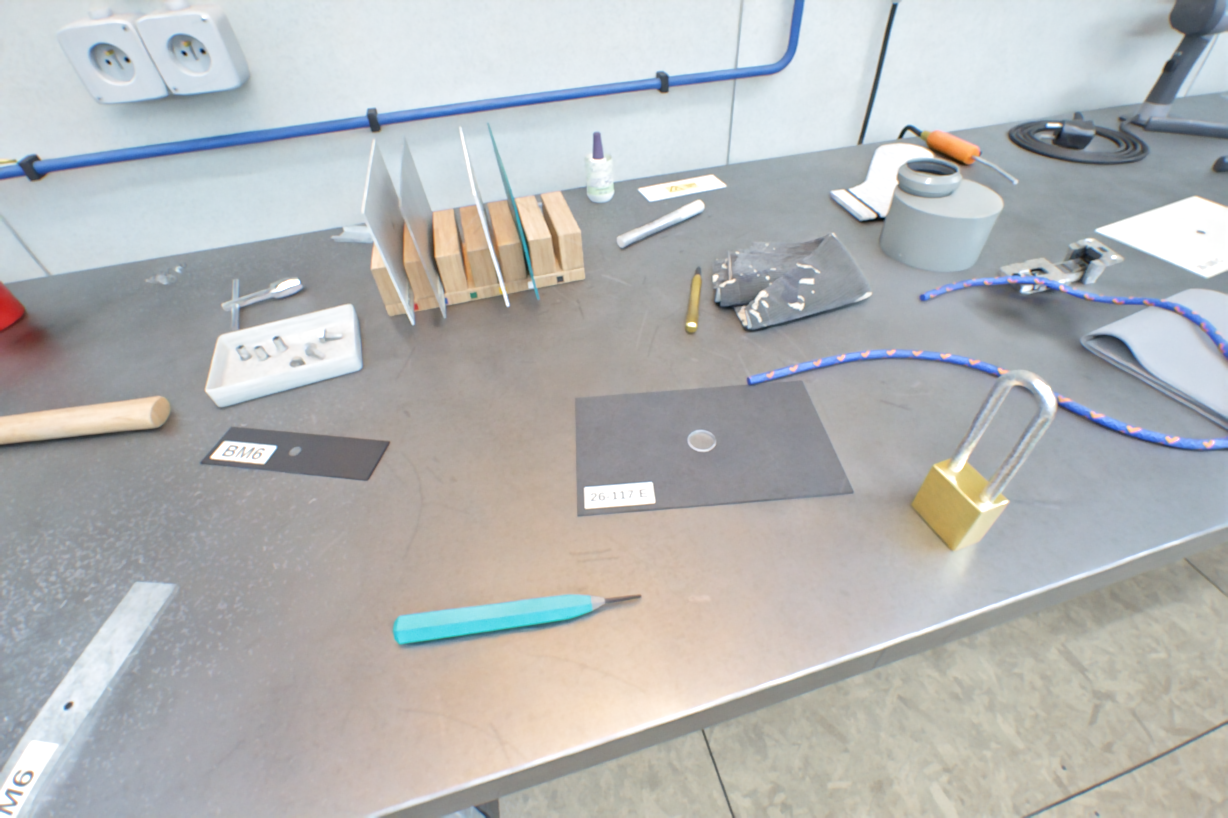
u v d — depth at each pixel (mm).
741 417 451
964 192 600
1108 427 427
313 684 313
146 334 582
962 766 987
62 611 352
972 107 956
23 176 638
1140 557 348
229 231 760
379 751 287
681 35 756
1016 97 967
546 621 328
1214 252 604
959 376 478
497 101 727
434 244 615
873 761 1000
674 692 302
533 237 574
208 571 369
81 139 648
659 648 320
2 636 341
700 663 313
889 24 803
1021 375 286
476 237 580
